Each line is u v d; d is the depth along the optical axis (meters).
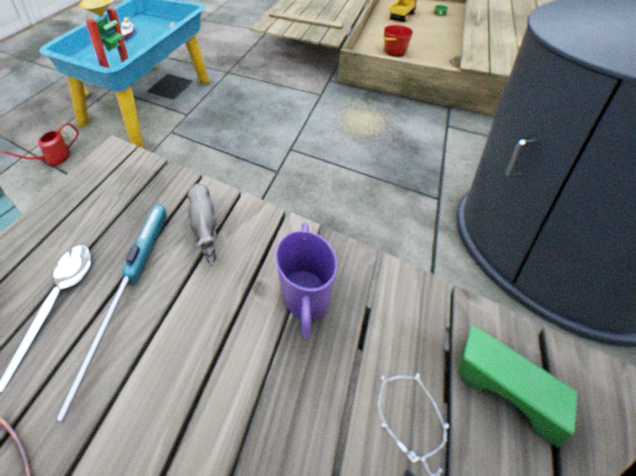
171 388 0.423
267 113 1.930
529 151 0.930
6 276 0.567
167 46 1.828
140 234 0.563
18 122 2.122
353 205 1.401
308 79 2.149
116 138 0.805
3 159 1.863
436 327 0.443
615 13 0.854
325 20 2.243
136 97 2.208
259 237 0.565
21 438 0.406
